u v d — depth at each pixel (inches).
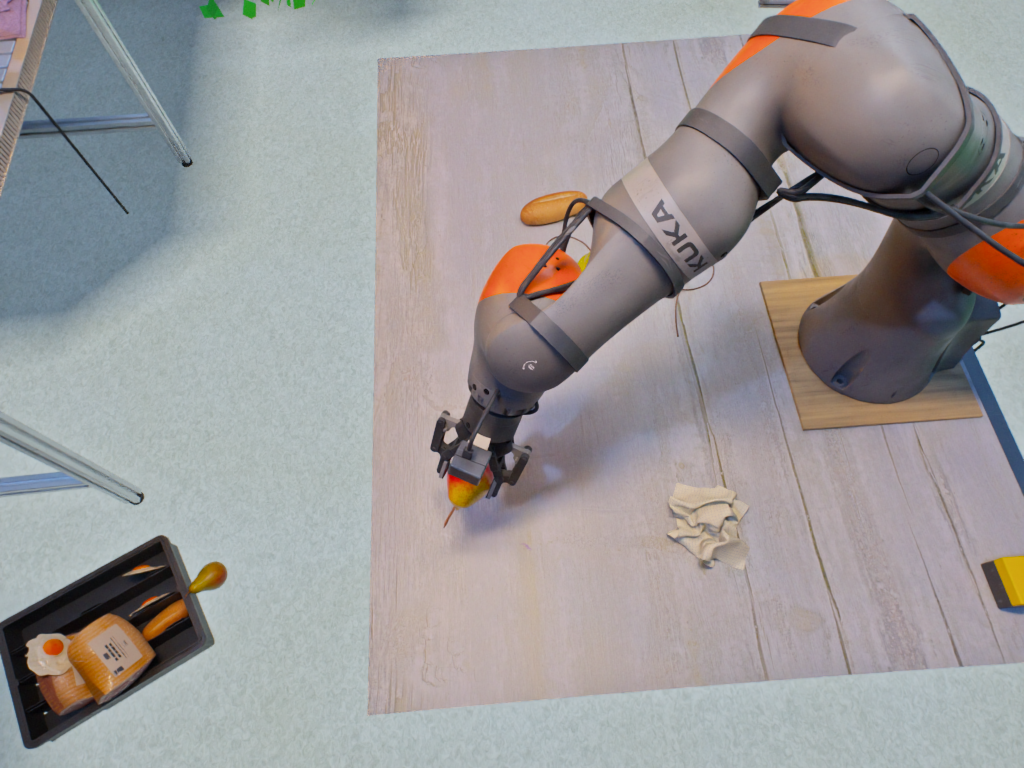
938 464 44.20
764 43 25.22
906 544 41.89
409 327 49.35
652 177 25.87
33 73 62.58
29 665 60.25
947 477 43.80
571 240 52.79
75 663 61.58
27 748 62.84
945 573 41.10
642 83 60.60
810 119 23.66
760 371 47.40
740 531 42.33
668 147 26.13
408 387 47.13
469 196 54.92
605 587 40.87
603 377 47.32
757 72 25.06
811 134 23.82
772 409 46.08
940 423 45.50
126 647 63.42
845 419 45.33
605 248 26.39
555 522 42.70
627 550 41.86
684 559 41.58
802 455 44.56
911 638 39.46
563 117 58.83
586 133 57.94
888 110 21.88
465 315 49.76
